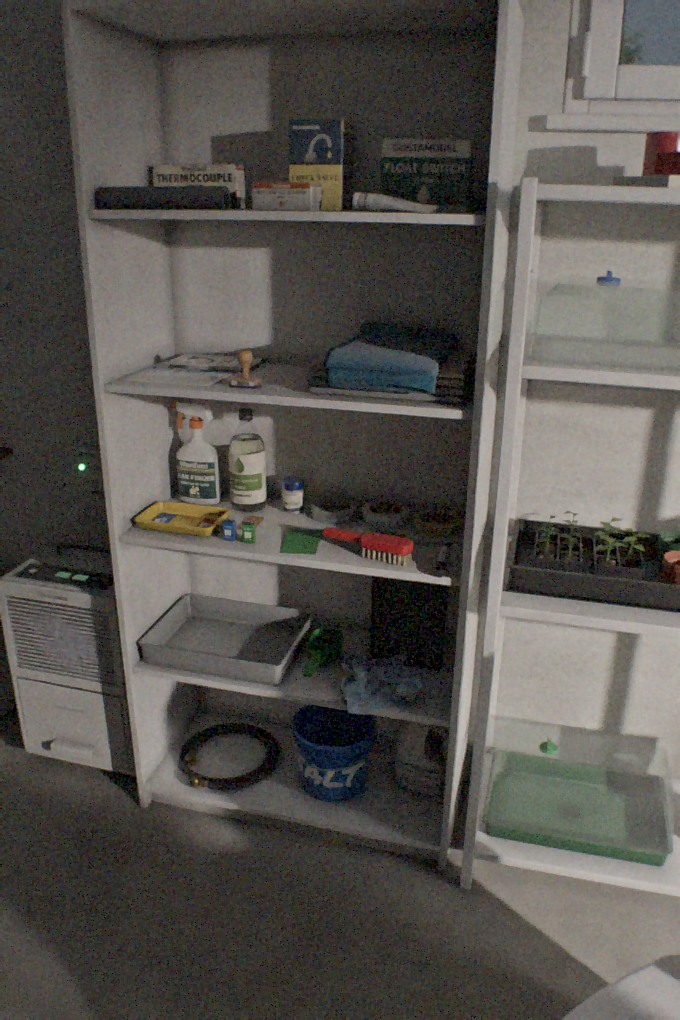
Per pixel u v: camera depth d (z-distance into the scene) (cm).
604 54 152.4
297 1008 151.0
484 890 178.9
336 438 188.8
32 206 188.3
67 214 186.8
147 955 161.4
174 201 146.9
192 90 168.5
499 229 139.9
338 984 156.1
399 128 160.8
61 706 205.2
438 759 194.9
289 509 188.5
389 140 146.7
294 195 143.1
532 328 166.9
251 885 179.4
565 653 194.2
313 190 142.9
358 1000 152.8
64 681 201.7
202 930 167.6
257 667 180.1
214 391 157.0
